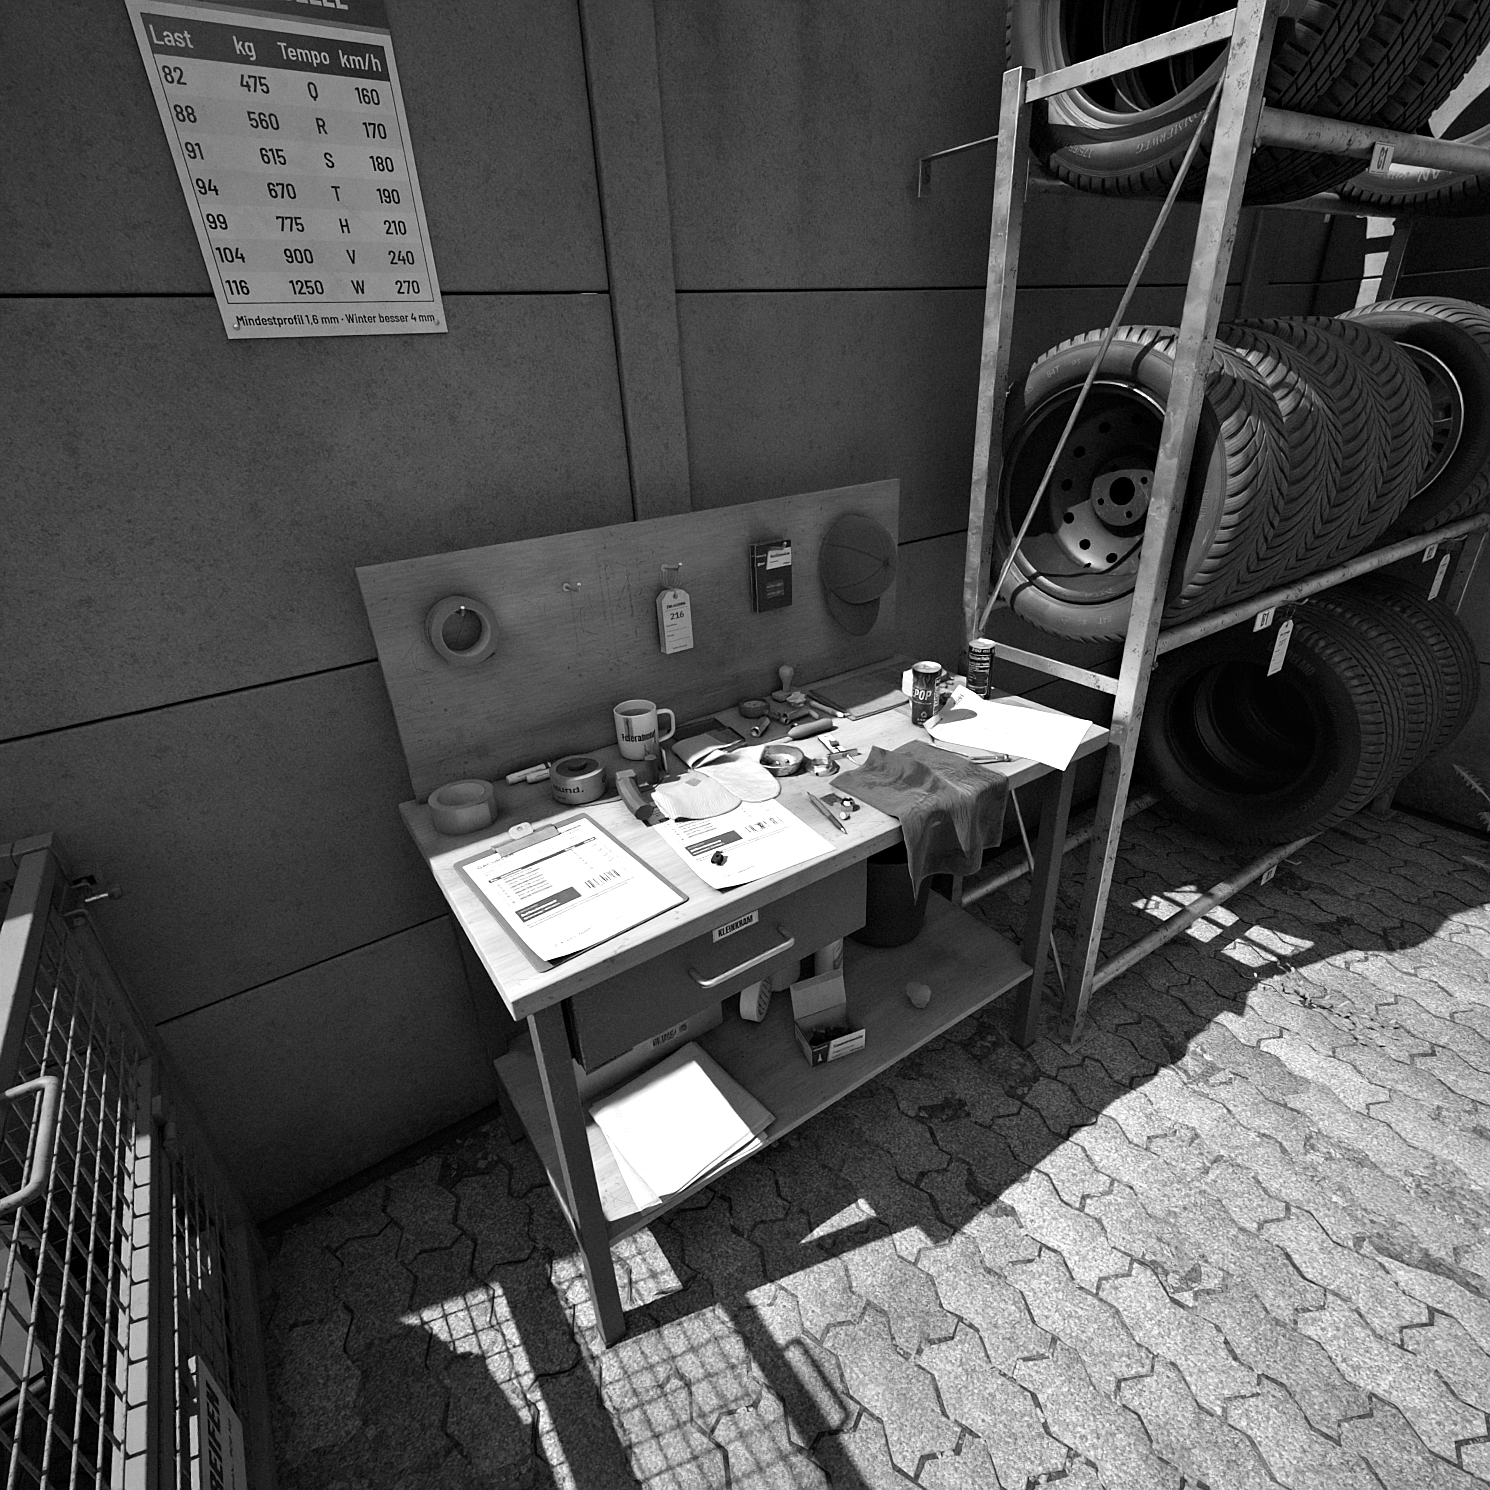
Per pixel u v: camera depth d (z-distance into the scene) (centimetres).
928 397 184.0
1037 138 143.8
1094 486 167.8
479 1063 177.9
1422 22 119.7
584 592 144.5
